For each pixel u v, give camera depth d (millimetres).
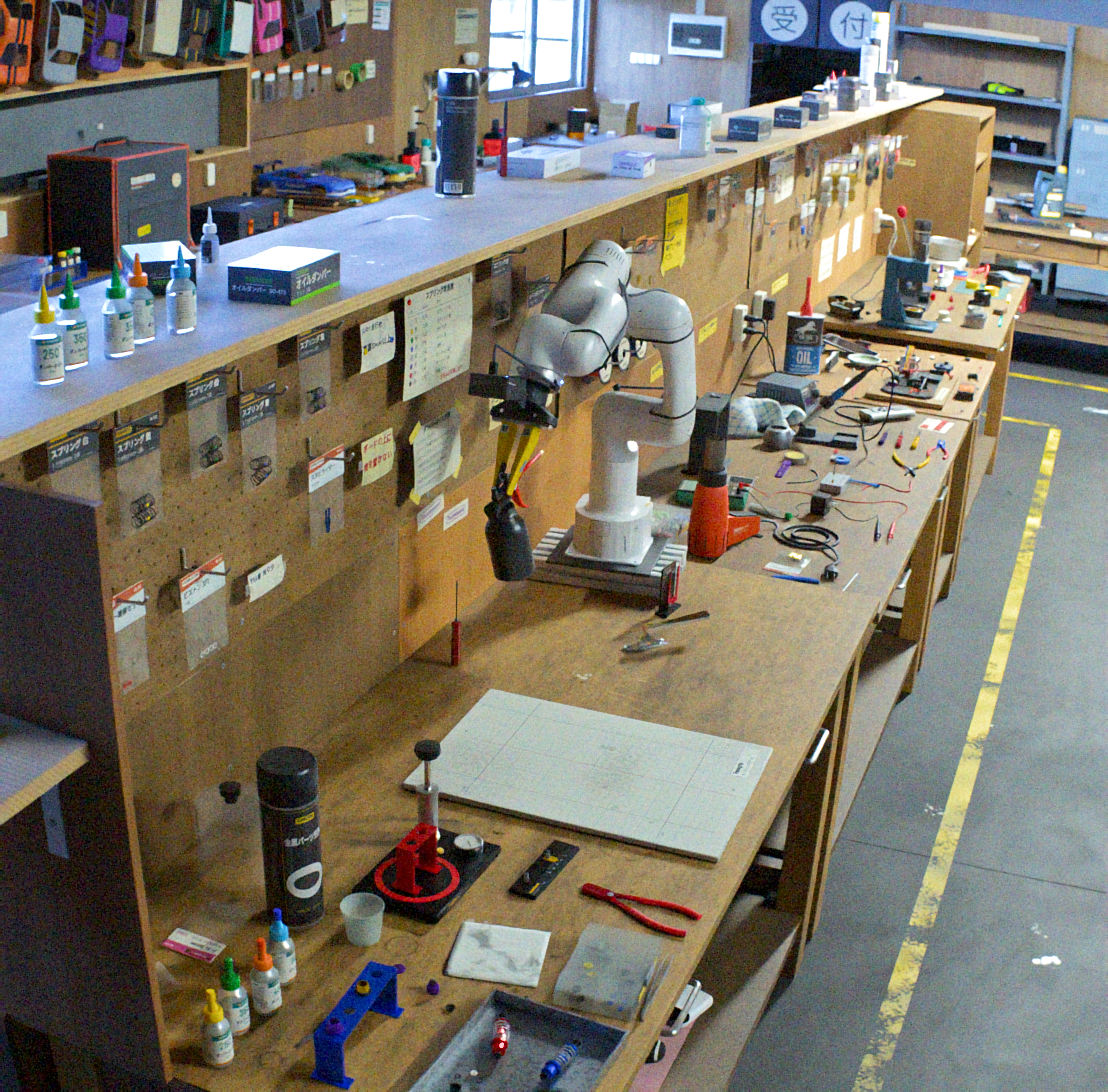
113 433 1398
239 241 1893
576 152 2676
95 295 1580
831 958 2799
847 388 3374
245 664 1768
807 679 2201
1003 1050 2530
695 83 9903
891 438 3490
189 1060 1355
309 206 6294
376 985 1405
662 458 3263
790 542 2828
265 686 1824
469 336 2149
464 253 1856
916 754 3574
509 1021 1447
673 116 3368
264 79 6341
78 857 1225
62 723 1171
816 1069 2489
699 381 3489
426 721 2031
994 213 7363
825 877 2848
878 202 5498
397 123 7670
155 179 5014
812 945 2839
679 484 3109
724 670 2219
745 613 2416
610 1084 1365
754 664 2242
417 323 1985
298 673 1900
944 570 4285
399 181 6754
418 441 2058
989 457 5341
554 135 9447
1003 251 7091
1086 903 2974
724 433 3205
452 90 2216
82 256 4977
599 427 2419
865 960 2794
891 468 3278
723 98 9869
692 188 3158
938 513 3681
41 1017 1342
